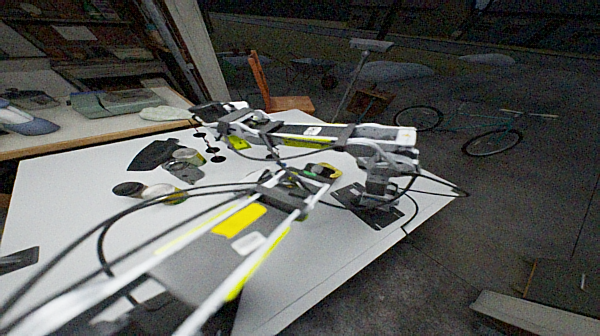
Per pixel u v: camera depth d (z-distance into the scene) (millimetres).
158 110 856
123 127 794
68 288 103
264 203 226
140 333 127
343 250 460
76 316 94
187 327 96
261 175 309
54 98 974
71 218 483
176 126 872
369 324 826
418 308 883
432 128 2049
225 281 122
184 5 1006
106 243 439
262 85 1455
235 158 715
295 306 368
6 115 620
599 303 737
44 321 87
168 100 1040
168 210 519
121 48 1699
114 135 759
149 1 963
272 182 251
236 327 337
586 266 891
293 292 385
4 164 1452
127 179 599
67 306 92
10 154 635
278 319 351
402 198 606
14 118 638
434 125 2012
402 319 847
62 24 1446
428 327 830
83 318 101
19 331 83
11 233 444
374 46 513
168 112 868
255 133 309
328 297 896
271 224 181
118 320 139
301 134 292
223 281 122
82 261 406
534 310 744
